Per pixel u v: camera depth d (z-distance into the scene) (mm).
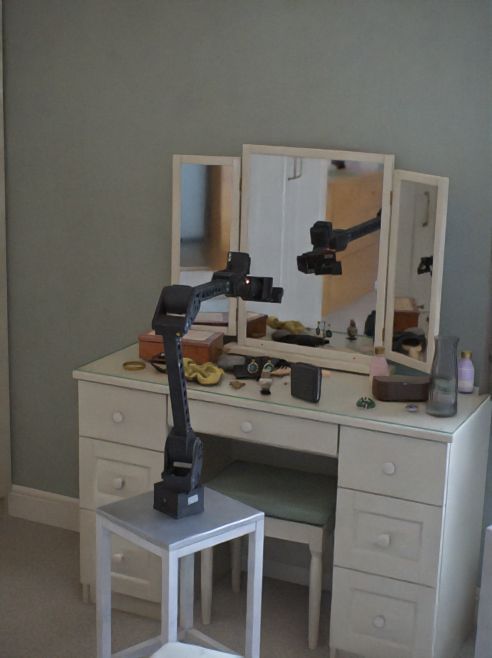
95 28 3733
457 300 3409
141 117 3729
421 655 3172
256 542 2971
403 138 3377
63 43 3795
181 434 2919
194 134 3661
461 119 3293
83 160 3855
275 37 3479
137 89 3714
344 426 3128
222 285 3091
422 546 3103
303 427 3181
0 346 4081
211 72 3592
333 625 3271
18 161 3967
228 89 3580
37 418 4161
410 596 3149
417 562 3126
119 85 3739
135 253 3844
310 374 3180
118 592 3574
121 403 3421
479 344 3408
